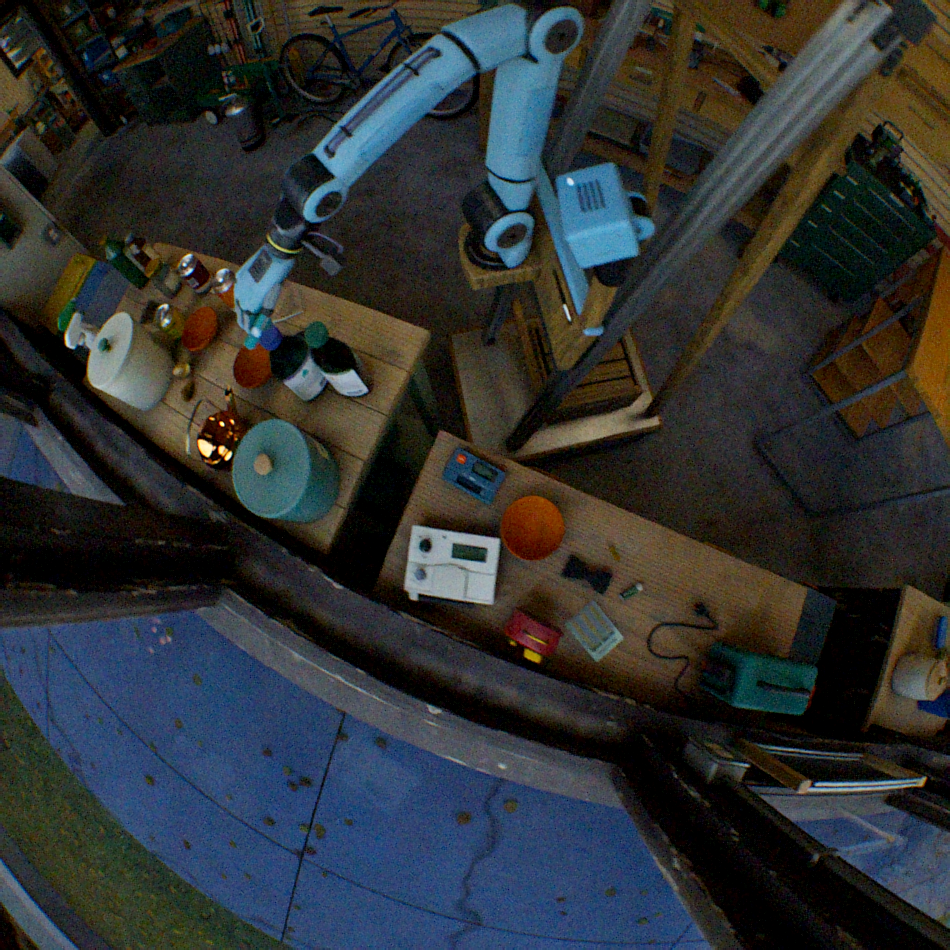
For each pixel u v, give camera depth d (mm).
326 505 795
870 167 1237
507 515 827
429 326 1819
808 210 1631
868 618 1090
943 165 1105
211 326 864
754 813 421
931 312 990
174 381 835
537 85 454
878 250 1562
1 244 575
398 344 911
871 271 1709
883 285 2144
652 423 1651
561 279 800
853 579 1808
